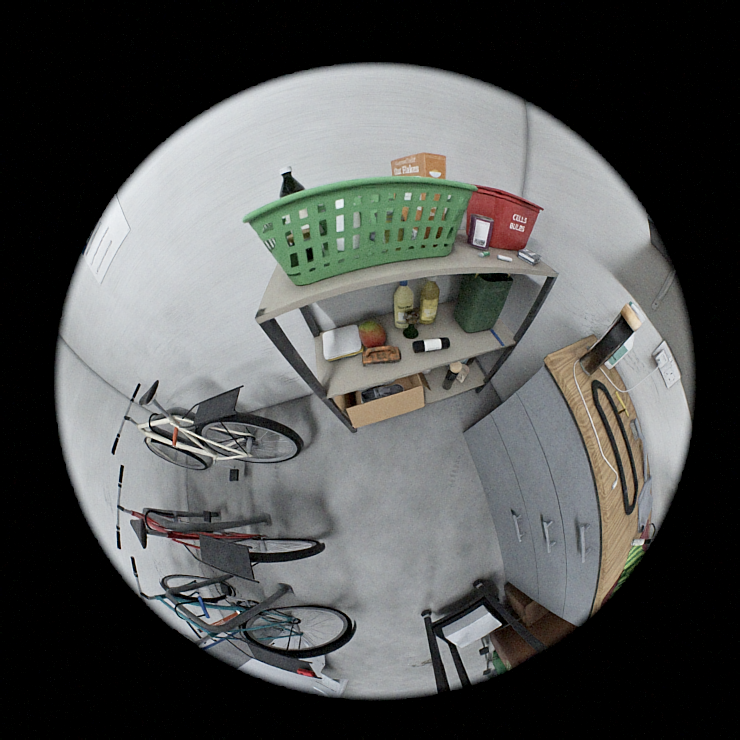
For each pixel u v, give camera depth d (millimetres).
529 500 447
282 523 896
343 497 987
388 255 336
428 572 662
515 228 335
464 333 770
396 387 1089
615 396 220
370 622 443
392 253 333
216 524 497
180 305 445
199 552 616
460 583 567
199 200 175
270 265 524
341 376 721
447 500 906
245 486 1034
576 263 306
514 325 853
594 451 189
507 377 1051
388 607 526
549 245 391
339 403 999
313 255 288
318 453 1149
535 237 437
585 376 280
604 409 220
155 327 425
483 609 286
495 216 315
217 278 460
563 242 311
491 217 330
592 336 342
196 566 471
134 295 231
